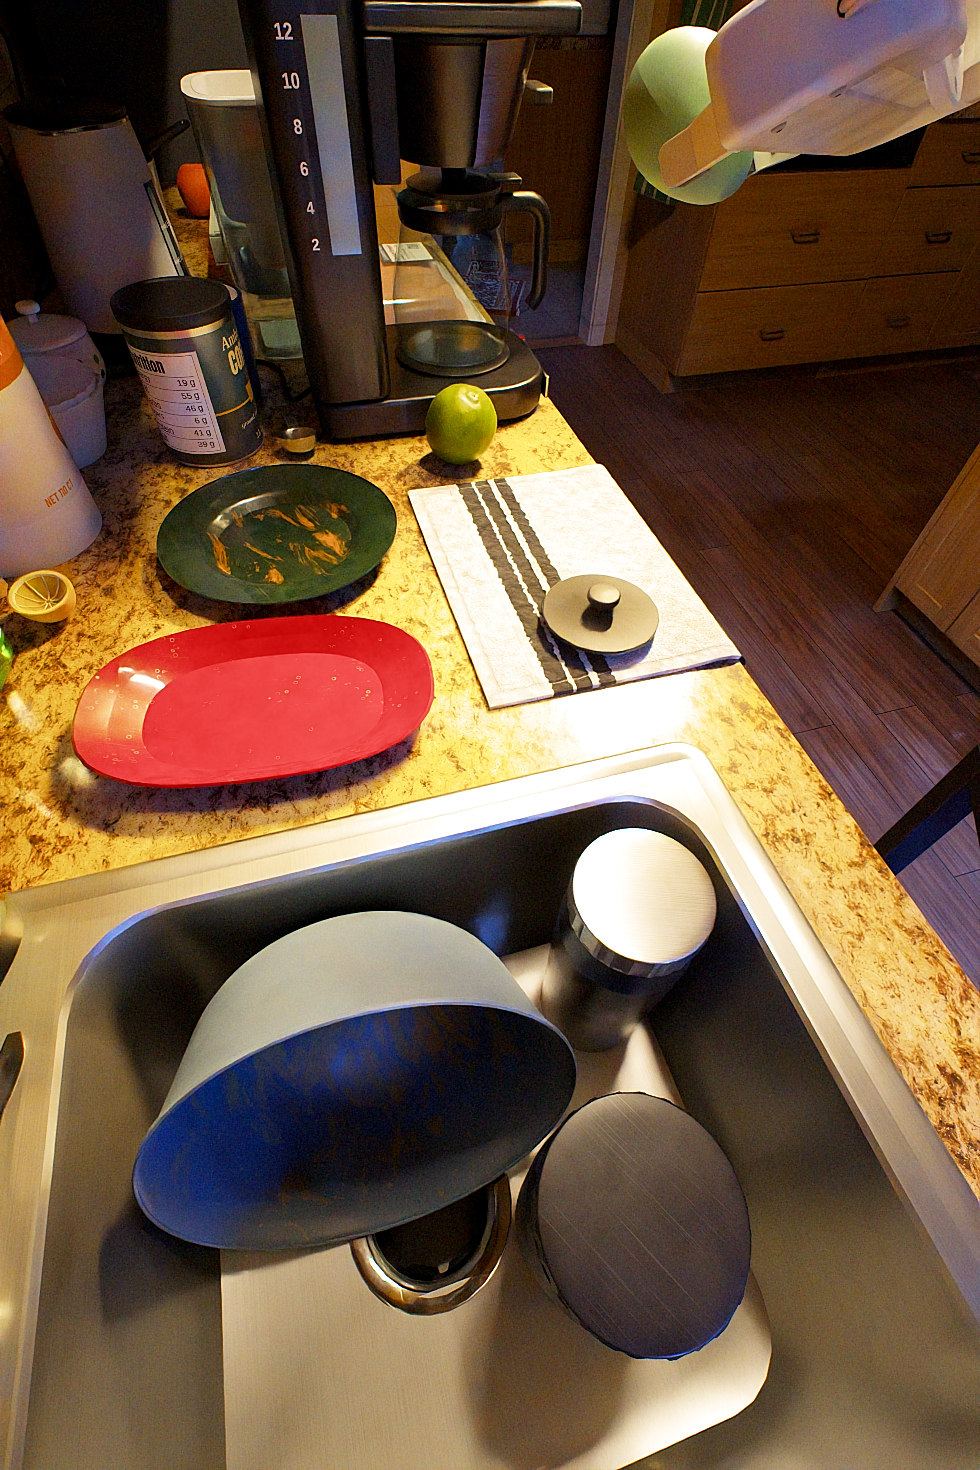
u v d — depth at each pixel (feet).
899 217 7.960
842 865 1.319
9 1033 1.066
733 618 6.291
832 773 5.182
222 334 1.921
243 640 1.600
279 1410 1.275
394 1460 1.239
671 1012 1.631
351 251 1.844
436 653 1.657
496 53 1.687
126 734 1.430
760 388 9.380
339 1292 1.387
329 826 1.323
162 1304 1.171
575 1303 0.872
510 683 1.582
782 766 1.469
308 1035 1.576
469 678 1.607
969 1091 1.070
